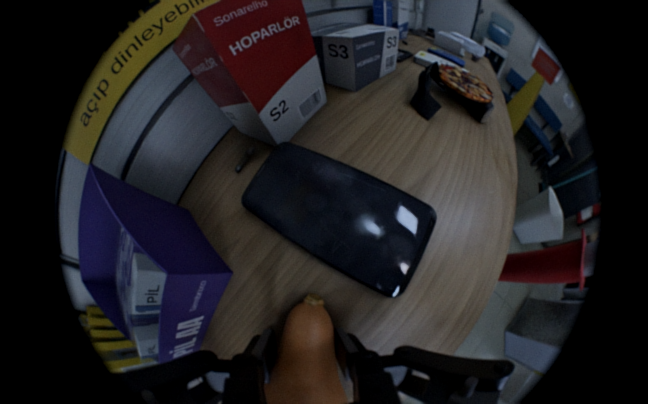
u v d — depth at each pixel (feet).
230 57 0.170
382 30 0.315
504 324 1.549
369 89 0.520
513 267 0.906
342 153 0.439
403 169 0.396
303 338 0.220
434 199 0.358
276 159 0.429
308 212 0.368
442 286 0.291
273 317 0.335
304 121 0.493
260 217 0.385
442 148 0.395
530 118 1.623
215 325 0.341
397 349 0.164
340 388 0.174
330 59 0.429
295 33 0.225
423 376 0.206
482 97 0.304
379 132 0.444
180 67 0.209
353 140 0.448
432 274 0.306
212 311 0.344
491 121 0.393
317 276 0.353
